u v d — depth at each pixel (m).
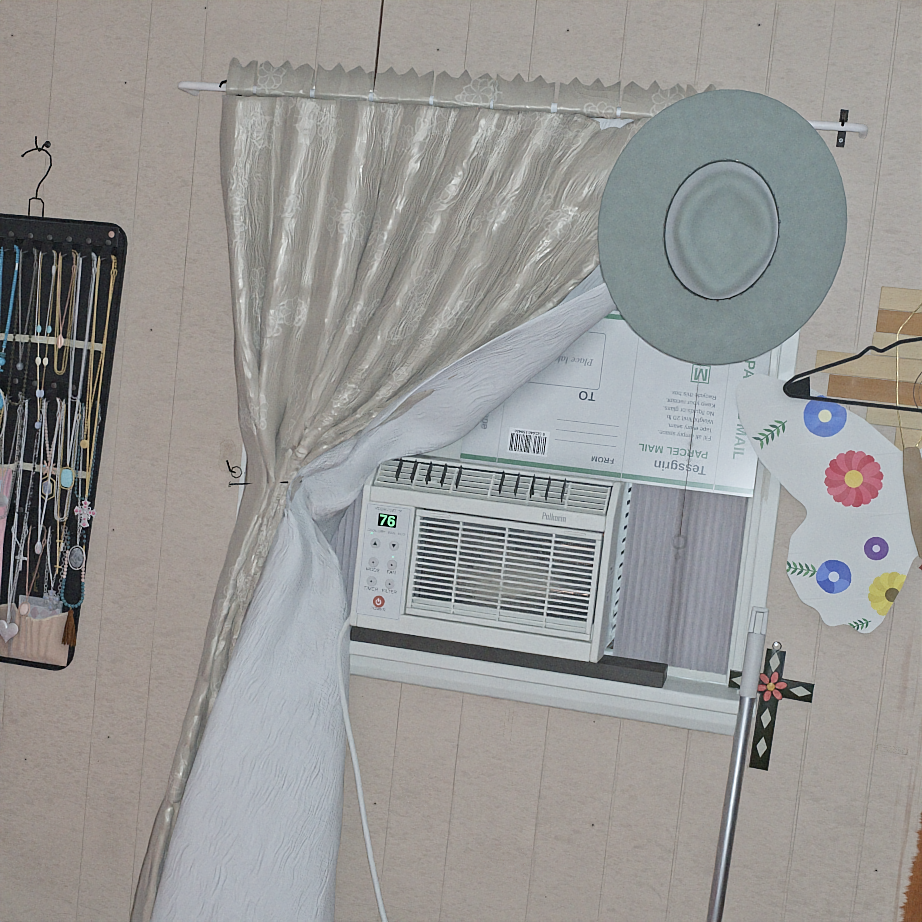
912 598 2.205
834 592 2.190
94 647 2.523
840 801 2.249
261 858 2.283
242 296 2.292
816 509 2.189
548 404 2.319
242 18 2.389
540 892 2.368
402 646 2.345
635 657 2.380
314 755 2.307
